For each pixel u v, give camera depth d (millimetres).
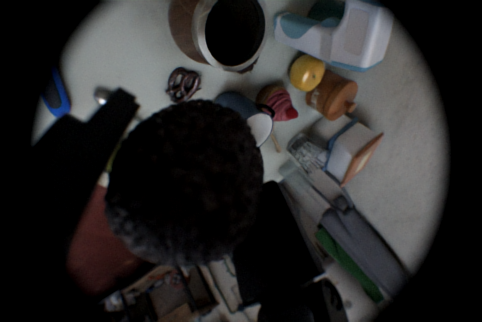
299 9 263
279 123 436
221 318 1825
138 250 50
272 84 341
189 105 55
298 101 420
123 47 183
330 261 1603
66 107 174
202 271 2273
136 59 198
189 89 257
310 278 52
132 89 218
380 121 473
